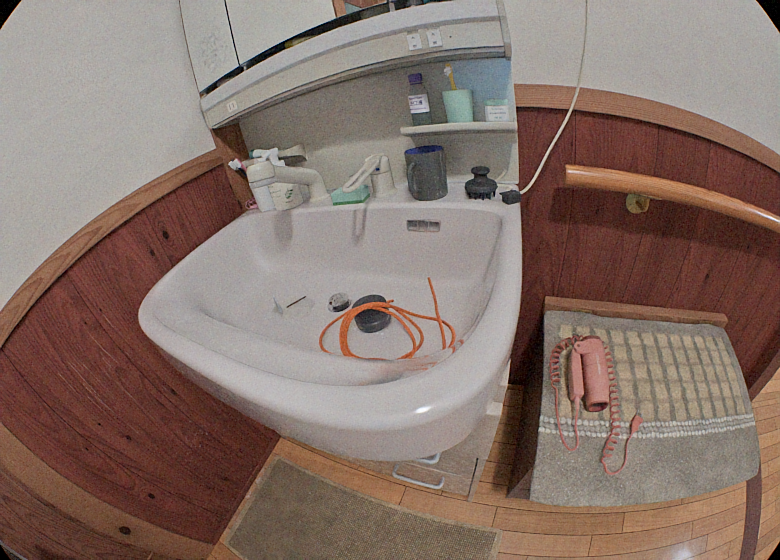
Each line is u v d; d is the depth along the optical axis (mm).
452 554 569
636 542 380
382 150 620
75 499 230
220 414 738
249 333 431
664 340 507
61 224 302
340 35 373
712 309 473
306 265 749
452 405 215
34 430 193
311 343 548
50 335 284
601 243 564
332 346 534
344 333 529
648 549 333
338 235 657
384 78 505
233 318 640
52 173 252
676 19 154
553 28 330
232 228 716
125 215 444
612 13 243
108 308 429
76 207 331
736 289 393
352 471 853
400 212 564
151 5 284
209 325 447
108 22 206
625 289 600
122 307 464
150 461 487
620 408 432
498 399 291
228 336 399
